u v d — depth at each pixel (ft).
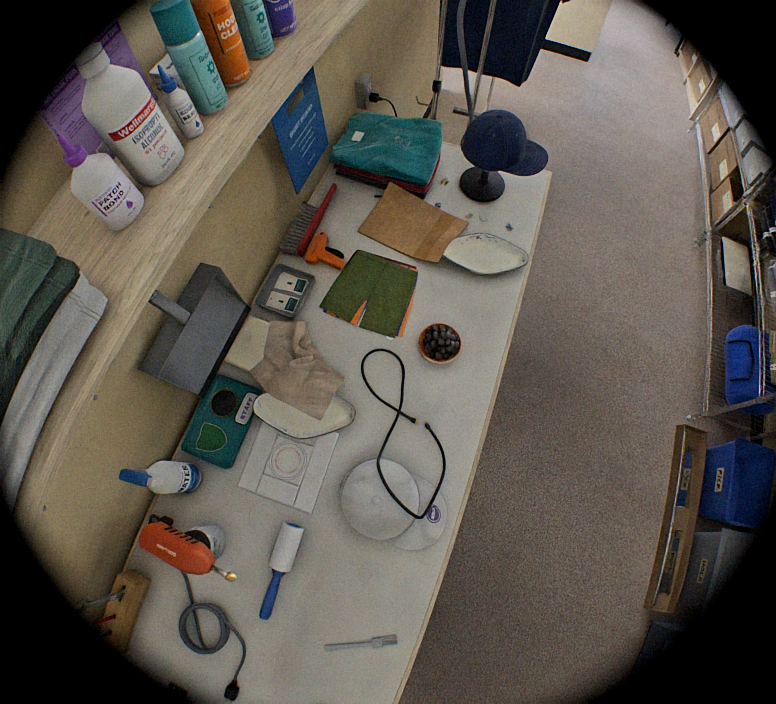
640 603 4.935
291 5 1.759
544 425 5.972
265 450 3.050
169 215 1.438
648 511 5.436
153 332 2.524
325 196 3.999
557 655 4.733
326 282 3.618
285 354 3.275
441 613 5.014
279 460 3.020
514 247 3.625
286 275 3.631
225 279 2.773
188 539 2.399
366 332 3.425
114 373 2.271
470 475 2.972
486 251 3.688
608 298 6.786
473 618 4.978
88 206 1.253
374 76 4.710
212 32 1.451
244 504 2.901
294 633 2.557
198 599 2.632
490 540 5.369
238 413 3.150
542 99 8.817
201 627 2.554
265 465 3.006
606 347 6.439
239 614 2.600
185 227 1.443
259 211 3.326
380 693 2.395
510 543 5.346
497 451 5.838
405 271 3.628
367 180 3.963
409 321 3.460
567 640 4.808
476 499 5.585
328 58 3.458
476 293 3.558
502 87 8.973
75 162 1.115
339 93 3.968
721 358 5.823
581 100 8.838
